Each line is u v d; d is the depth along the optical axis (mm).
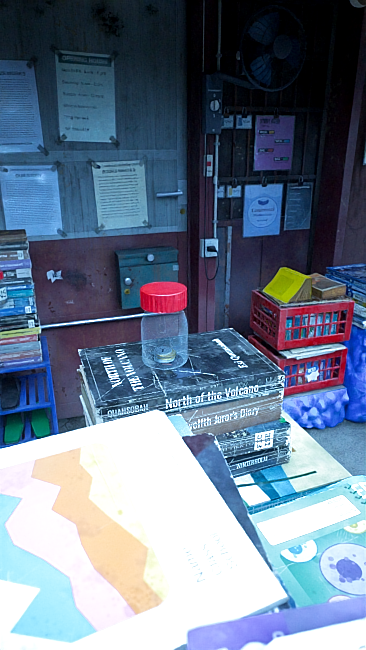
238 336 643
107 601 261
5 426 1708
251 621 201
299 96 2021
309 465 595
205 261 1881
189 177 1885
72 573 276
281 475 577
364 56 1832
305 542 454
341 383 1996
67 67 1623
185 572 278
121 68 1681
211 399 518
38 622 250
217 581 273
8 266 1546
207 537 301
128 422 409
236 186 2048
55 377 2029
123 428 401
